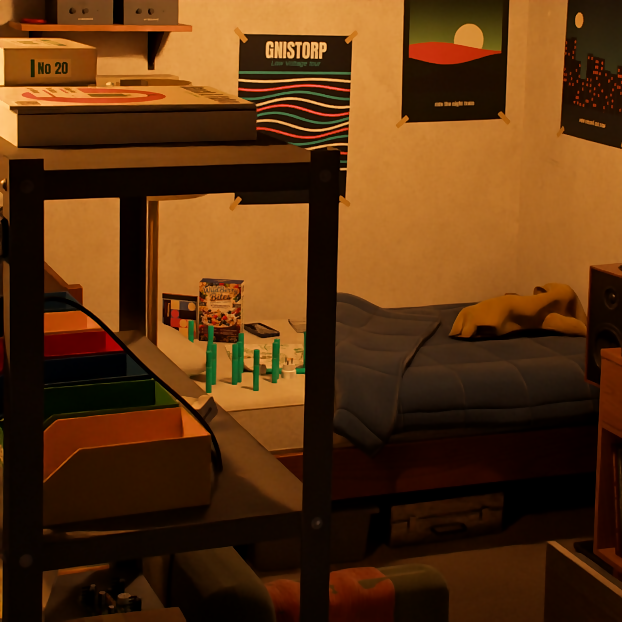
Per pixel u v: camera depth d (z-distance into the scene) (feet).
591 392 15.843
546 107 18.345
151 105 5.668
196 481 5.525
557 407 15.676
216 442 5.639
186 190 5.183
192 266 17.638
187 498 5.522
